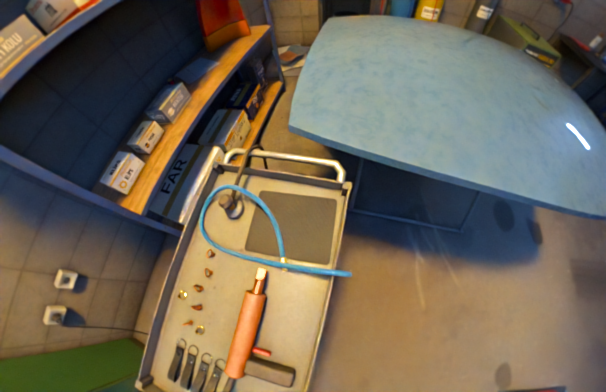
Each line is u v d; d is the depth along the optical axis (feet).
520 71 1.458
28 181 1.395
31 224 1.476
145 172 2.240
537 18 3.152
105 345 2.452
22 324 1.253
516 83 1.367
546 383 1.940
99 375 1.761
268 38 6.696
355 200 4.093
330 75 1.719
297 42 7.156
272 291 1.295
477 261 3.257
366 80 1.611
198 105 2.678
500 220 3.508
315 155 4.668
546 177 1.092
